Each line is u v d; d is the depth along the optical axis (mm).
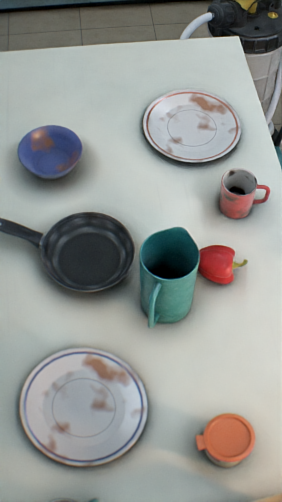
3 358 1376
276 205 1719
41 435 1267
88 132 1804
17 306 1459
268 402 1384
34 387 1330
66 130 1724
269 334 1488
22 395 1310
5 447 1252
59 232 1573
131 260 1527
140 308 1495
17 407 1311
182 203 1692
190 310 1506
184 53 2040
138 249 1593
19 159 1643
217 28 2287
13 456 1242
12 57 1955
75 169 1722
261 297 1547
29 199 1647
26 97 1860
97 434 1291
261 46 2352
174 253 1468
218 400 1376
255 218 1687
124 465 1263
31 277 1511
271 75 2513
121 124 1835
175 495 1235
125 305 1496
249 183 1680
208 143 1816
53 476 1228
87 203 1660
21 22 3180
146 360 1417
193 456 1292
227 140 1822
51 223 1610
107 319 1468
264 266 1601
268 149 1835
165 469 1267
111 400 1342
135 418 1316
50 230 1552
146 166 1754
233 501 1239
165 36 3216
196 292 1538
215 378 1408
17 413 1302
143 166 1752
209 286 1551
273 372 1430
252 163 1798
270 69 2467
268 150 1833
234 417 1286
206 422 1342
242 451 1244
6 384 1339
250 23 2368
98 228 1605
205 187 1731
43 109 1839
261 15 2403
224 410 1363
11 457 1240
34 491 1203
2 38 3096
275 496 1199
